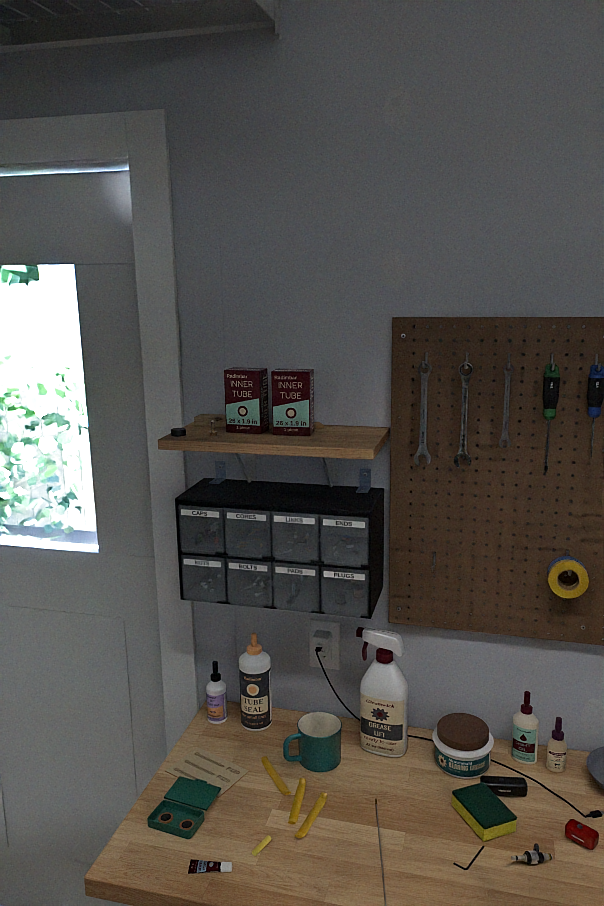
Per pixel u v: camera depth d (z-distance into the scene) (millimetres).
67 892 2210
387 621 1649
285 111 1456
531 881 1253
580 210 1365
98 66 1529
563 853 1310
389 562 1589
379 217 1456
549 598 1545
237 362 1599
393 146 1421
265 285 1545
